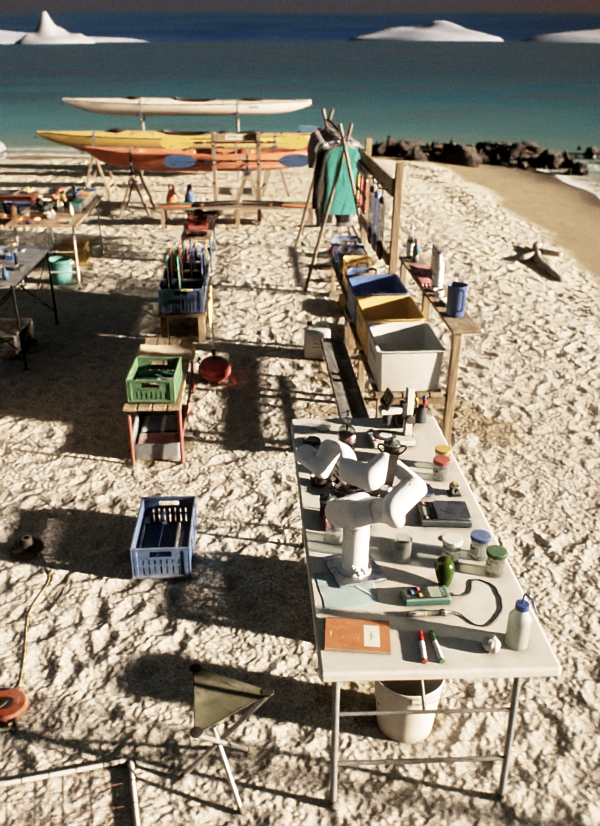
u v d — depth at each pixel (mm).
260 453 5195
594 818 2738
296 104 15509
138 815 2752
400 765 2961
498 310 7941
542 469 4991
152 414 5618
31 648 3541
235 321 7691
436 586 2715
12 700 3209
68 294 8511
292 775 2923
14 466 5057
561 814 2758
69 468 5028
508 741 2708
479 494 4716
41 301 7489
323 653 2463
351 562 2778
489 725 3131
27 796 2841
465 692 3290
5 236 11028
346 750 3024
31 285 8821
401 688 3221
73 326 7553
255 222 11916
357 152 8092
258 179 11489
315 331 6644
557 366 6565
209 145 13598
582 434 5432
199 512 4543
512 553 4175
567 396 6012
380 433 3758
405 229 11397
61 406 5889
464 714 3183
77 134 13571
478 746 3038
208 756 3002
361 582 2765
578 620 3694
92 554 4181
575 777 2900
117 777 2918
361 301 5801
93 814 2776
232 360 6739
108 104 15313
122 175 16039
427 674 2398
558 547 4225
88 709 3217
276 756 3001
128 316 7833
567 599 3833
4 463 5094
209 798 2835
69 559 4143
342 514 2590
